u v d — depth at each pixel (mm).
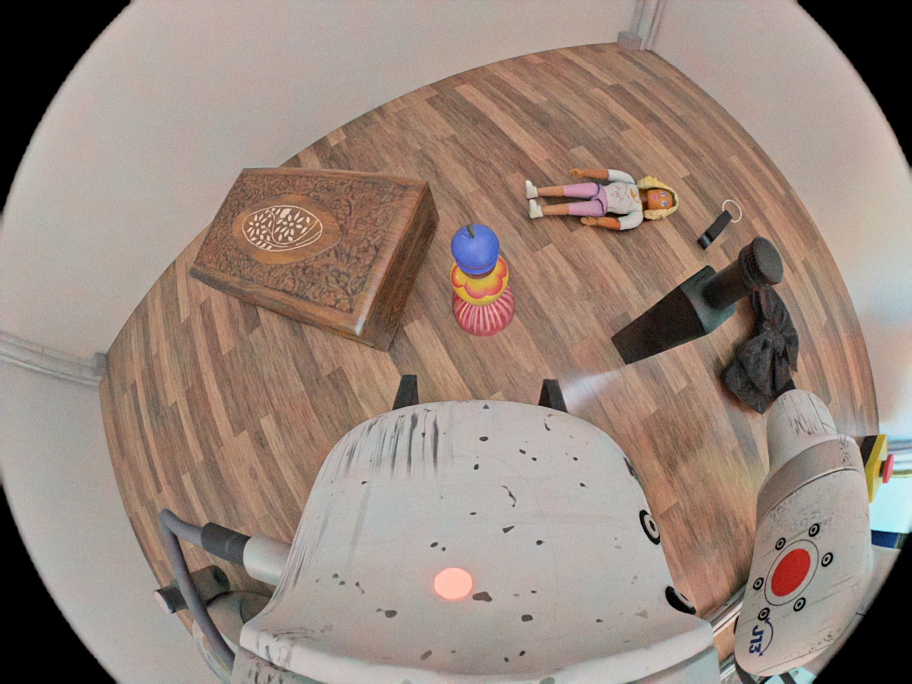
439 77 300
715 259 236
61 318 175
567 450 54
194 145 202
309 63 205
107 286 231
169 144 176
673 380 224
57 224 101
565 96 284
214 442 251
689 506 203
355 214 209
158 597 128
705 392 219
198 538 50
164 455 255
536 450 53
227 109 195
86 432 231
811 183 199
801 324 214
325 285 201
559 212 245
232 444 249
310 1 136
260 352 261
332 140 300
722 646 156
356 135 297
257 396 254
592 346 235
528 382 235
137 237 228
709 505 201
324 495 52
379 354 249
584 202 242
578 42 300
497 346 242
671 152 260
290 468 240
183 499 244
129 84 79
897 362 112
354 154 291
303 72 211
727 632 161
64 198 93
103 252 194
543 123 277
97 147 98
